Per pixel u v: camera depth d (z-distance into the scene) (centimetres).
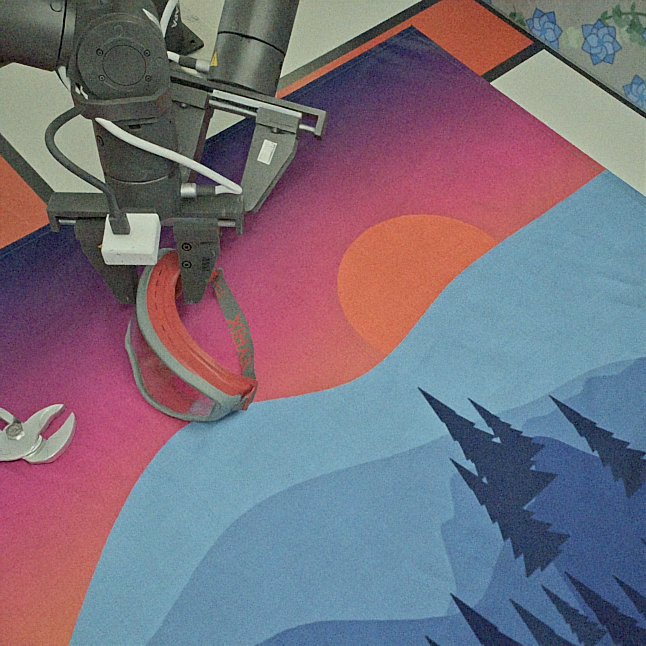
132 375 72.7
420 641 62.0
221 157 87.2
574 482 69.5
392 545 65.8
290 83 93.9
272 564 64.4
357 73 95.3
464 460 70.0
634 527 67.7
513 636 62.6
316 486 68.0
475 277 80.5
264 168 68.6
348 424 71.2
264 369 73.7
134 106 56.7
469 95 94.3
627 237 84.2
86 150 86.7
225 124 89.9
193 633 61.5
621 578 65.5
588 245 83.4
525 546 66.3
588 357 76.3
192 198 66.9
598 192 87.3
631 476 70.1
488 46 99.0
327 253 81.1
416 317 77.6
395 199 85.4
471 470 69.6
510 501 68.3
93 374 72.5
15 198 82.7
